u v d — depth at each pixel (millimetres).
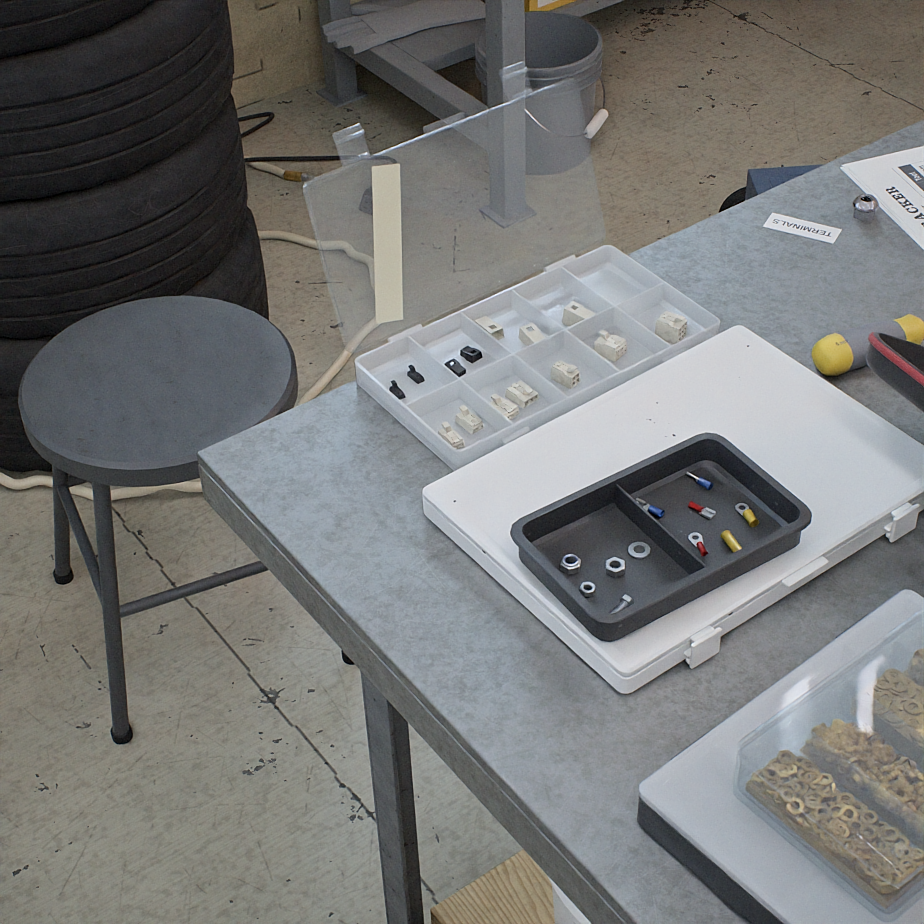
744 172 3251
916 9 3744
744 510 1209
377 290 1375
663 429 1290
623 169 3273
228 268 2653
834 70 3545
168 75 2375
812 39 3652
